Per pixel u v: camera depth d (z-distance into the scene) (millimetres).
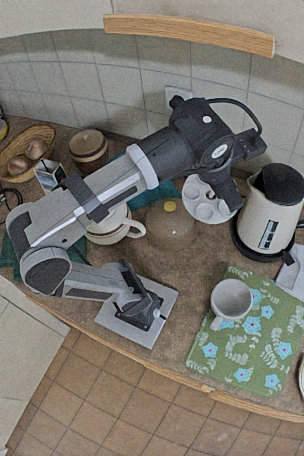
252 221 683
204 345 661
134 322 693
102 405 1351
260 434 1170
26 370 1189
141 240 825
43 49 826
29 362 1197
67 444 1224
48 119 1152
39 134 1066
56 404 1359
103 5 305
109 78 838
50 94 1013
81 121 1072
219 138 333
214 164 388
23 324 1081
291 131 698
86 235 768
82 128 1108
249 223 697
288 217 620
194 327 689
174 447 1196
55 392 1397
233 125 782
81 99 970
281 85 605
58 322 1344
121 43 708
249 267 753
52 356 1389
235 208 474
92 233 746
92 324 714
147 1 280
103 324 700
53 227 325
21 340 1096
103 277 518
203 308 711
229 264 764
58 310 740
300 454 1040
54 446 1213
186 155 343
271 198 596
